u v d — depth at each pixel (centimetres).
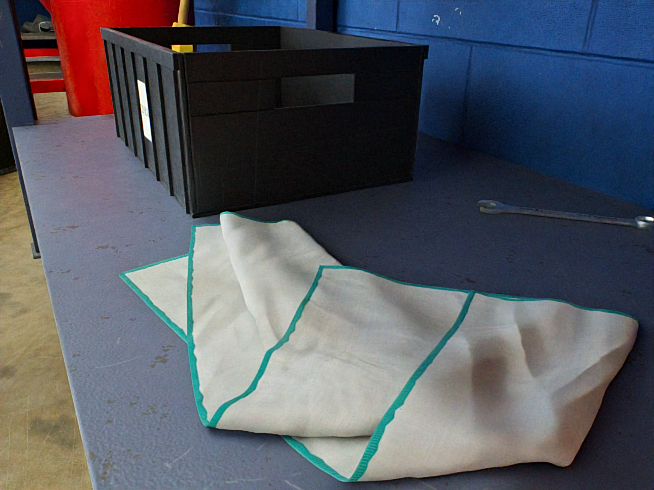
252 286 43.5
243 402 30.7
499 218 61.3
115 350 37.6
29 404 68.7
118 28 83.8
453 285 47.0
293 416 29.8
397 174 71.1
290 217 60.3
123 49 73.2
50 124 98.3
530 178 75.0
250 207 62.1
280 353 34.8
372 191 68.8
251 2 155.7
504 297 44.8
